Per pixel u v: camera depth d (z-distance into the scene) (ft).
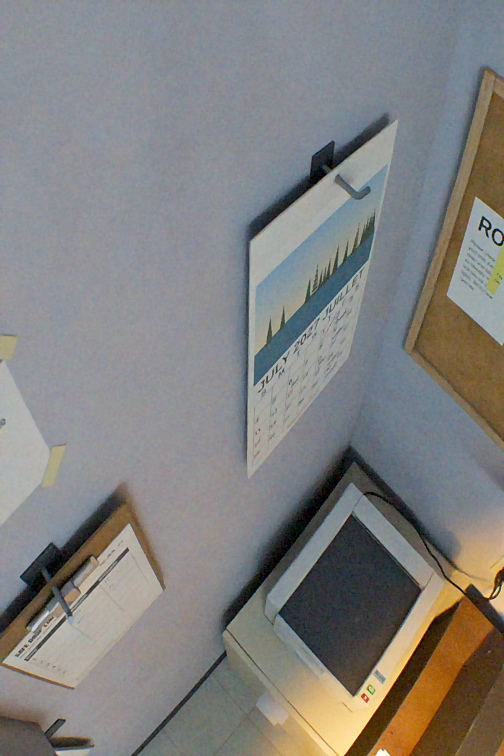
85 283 1.102
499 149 2.184
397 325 3.632
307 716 3.844
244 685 6.012
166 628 3.180
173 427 1.816
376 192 2.020
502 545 3.790
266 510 3.623
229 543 3.282
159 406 1.661
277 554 5.042
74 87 0.800
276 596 3.751
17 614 1.536
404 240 3.016
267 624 4.254
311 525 4.711
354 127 1.742
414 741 3.596
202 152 1.192
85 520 1.627
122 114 0.931
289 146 1.480
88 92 0.833
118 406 1.464
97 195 0.996
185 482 2.161
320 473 4.580
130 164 1.025
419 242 3.053
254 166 1.396
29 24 0.649
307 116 1.467
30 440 1.195
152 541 2.201
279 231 1.545
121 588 1.988
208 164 1.235
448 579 4.351
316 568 3.932
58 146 0.845
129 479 1.741
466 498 3.928
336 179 1.657
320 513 4.769
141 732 4.784
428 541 4.613
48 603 1.490
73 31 0.728
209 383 1.872
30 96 0.733
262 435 2.409
